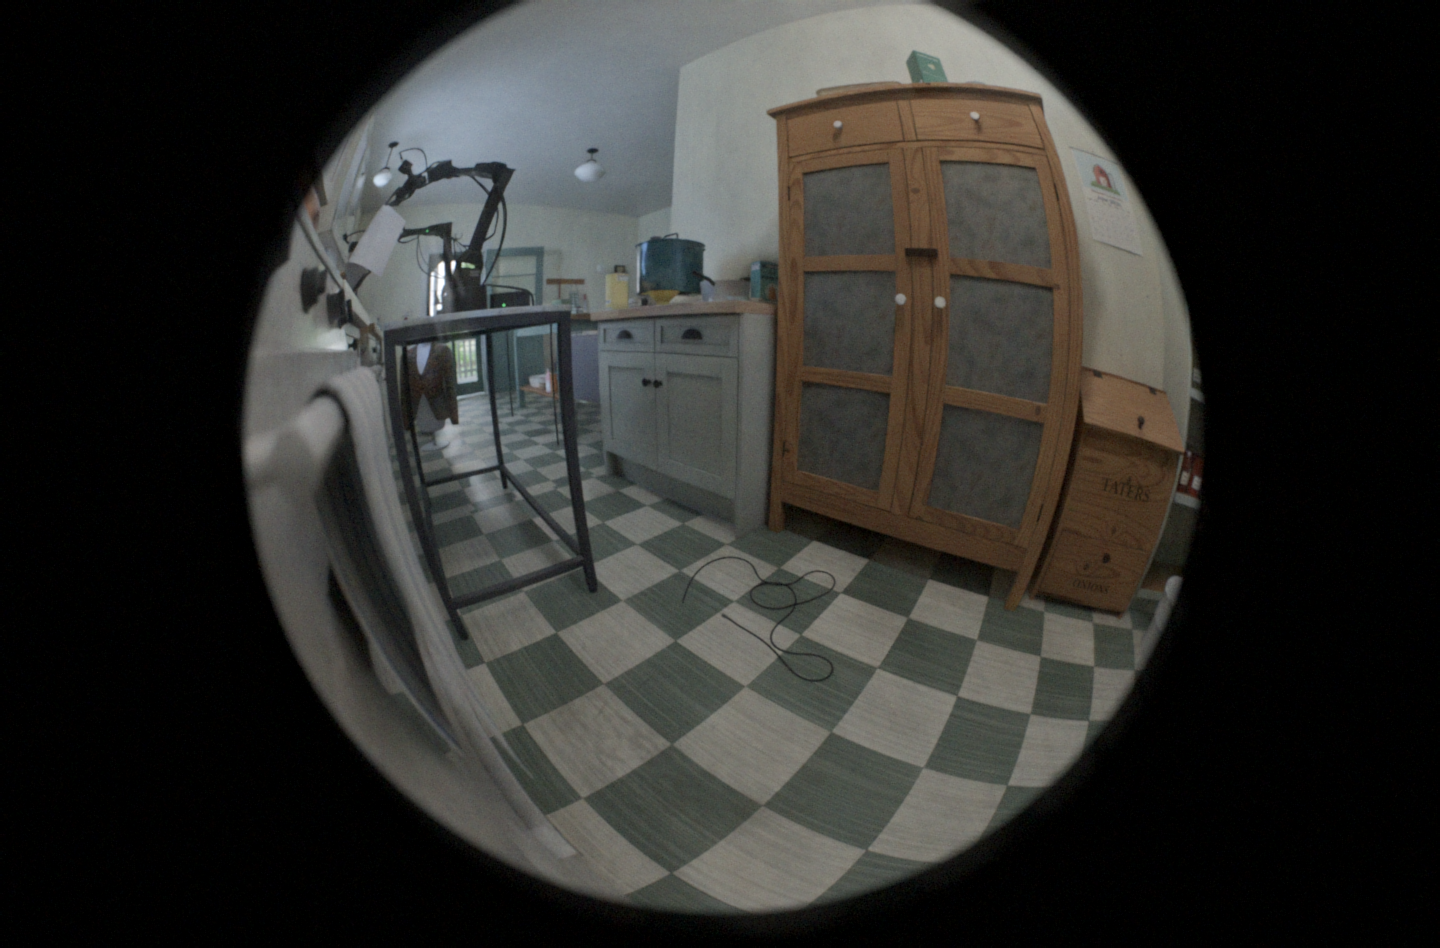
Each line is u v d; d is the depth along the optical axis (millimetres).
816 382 1219
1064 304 646
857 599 1044
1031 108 456
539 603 983
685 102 1799
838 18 974
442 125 1642
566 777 459
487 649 759
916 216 869
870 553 1286
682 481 1660
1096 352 850
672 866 288
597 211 5228
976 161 685
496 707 588
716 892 227
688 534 1440
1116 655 468
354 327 749
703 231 1954
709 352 1323
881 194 922
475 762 248
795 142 1036
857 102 842
